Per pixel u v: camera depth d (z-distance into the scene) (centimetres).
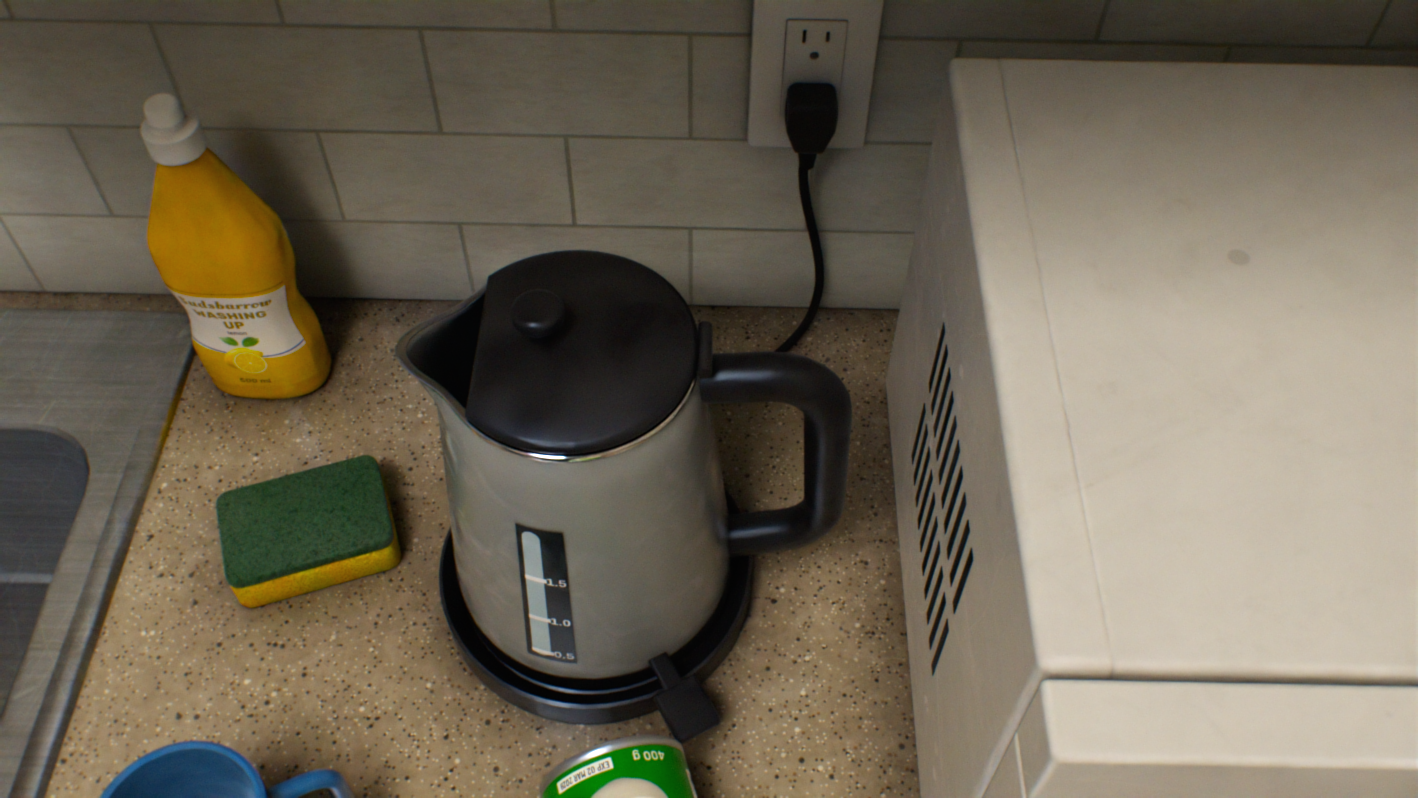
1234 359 50.6
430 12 68.9
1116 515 46.1
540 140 76.0
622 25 69.4
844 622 73.3
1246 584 44.4
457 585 72.5
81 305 87.1
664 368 56.2
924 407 66.5
